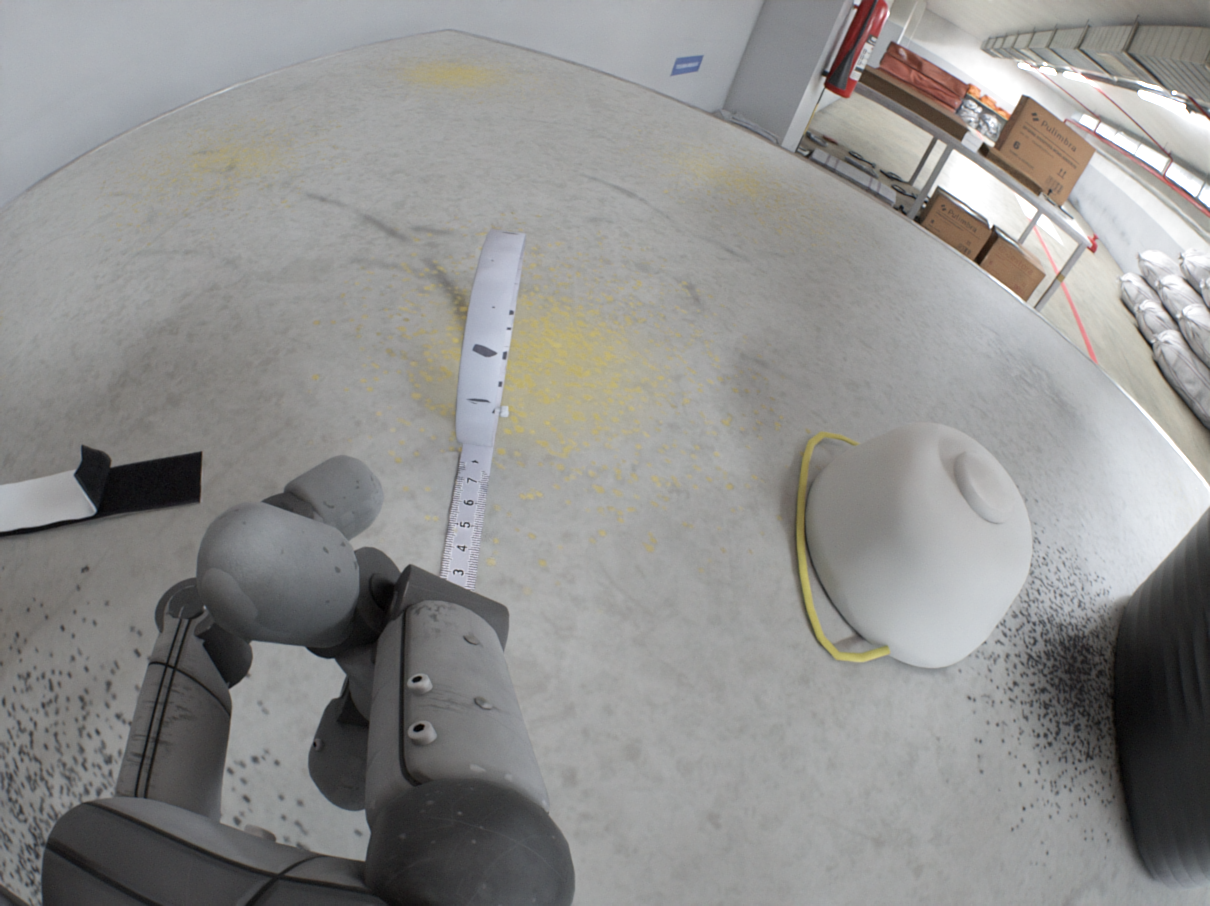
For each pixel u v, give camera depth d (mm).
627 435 259
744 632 213
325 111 411
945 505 202
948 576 194
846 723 197
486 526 214
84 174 295
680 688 193
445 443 232
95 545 157
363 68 502
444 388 250
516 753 52
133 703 131
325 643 79
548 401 259
